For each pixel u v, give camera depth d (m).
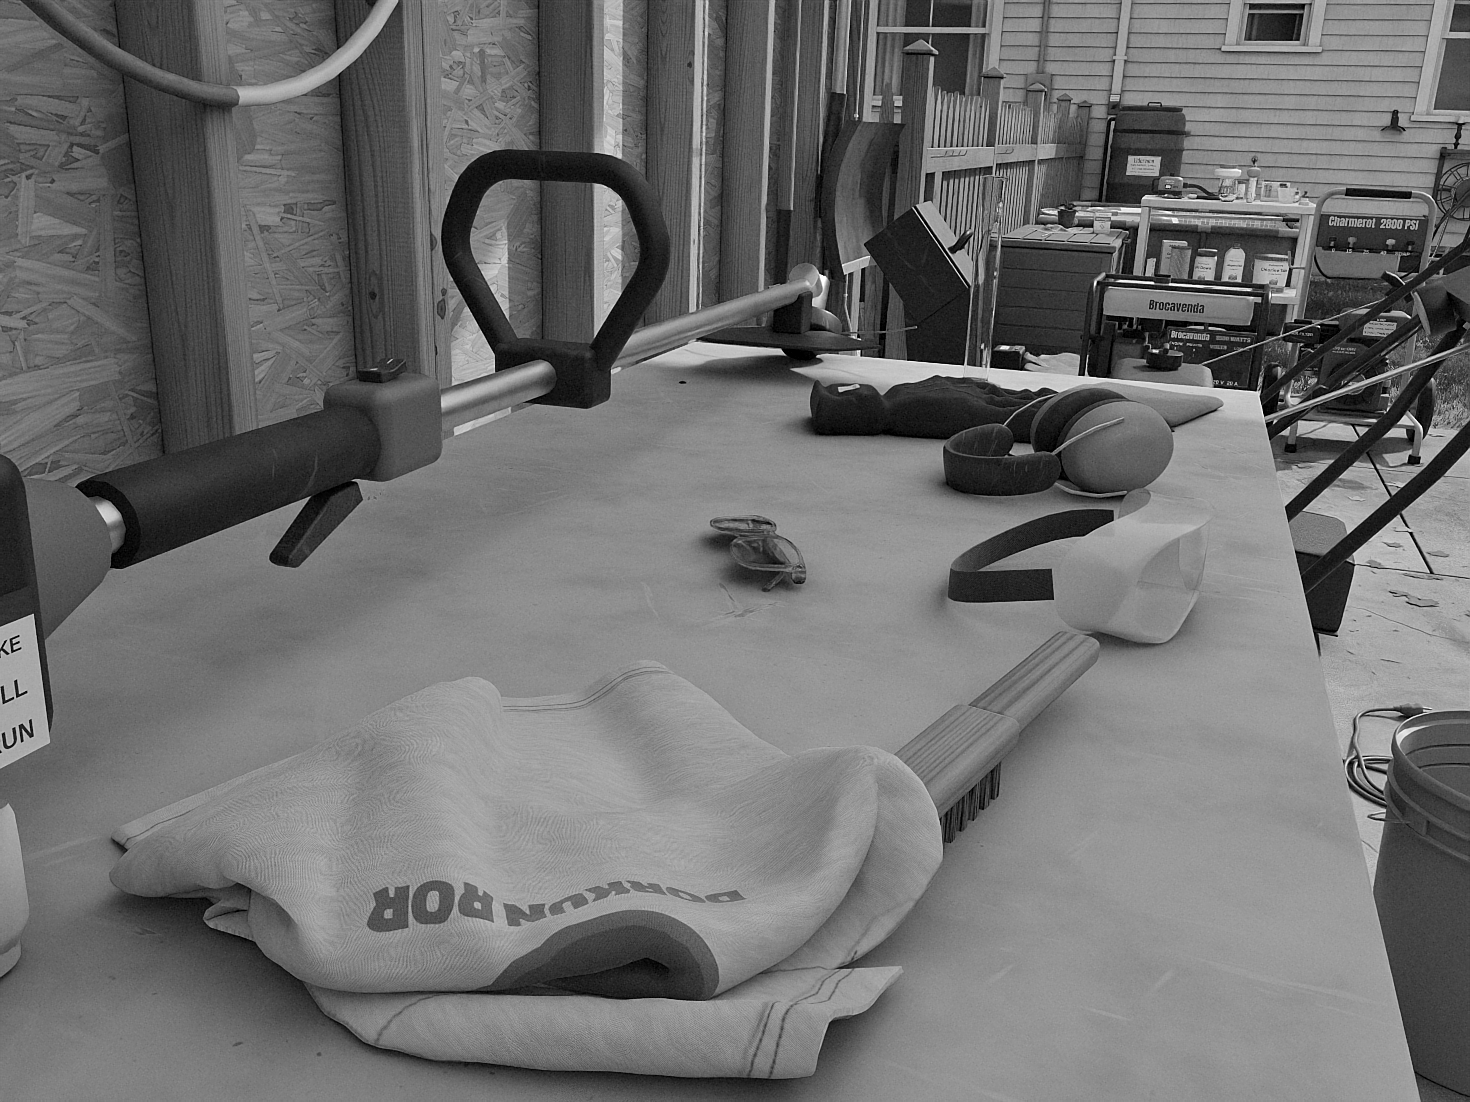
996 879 0.535
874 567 0.913
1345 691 2.574
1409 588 3.193
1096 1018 0.453
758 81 2.583
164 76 1.064
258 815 0.471
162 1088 0.405
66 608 0.498
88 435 1.180
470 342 1.800
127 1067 0.414
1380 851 1.568
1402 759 1.484
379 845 0.454
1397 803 1.510
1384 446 4.711
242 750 0.621
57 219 1.116
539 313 1.983
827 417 1.291
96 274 1.164
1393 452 4.622
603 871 0.472
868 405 1.294
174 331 1.224
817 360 1.726
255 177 1.344
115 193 1.173
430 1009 0.421
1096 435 1.078
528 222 1.912
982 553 0.913
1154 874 0.543
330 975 0.425
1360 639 2.850
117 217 1.178
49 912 0.492
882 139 3.144
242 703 0.670
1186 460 1.252
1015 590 0.790
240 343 1.226
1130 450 1.079
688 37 2.199
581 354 0.940
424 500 1.036
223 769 0.603
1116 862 0.551
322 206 1.454
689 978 0.421
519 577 0.869
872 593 0.862
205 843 0.464
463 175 0.942
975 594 0.810
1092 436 1.079
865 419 1.296
